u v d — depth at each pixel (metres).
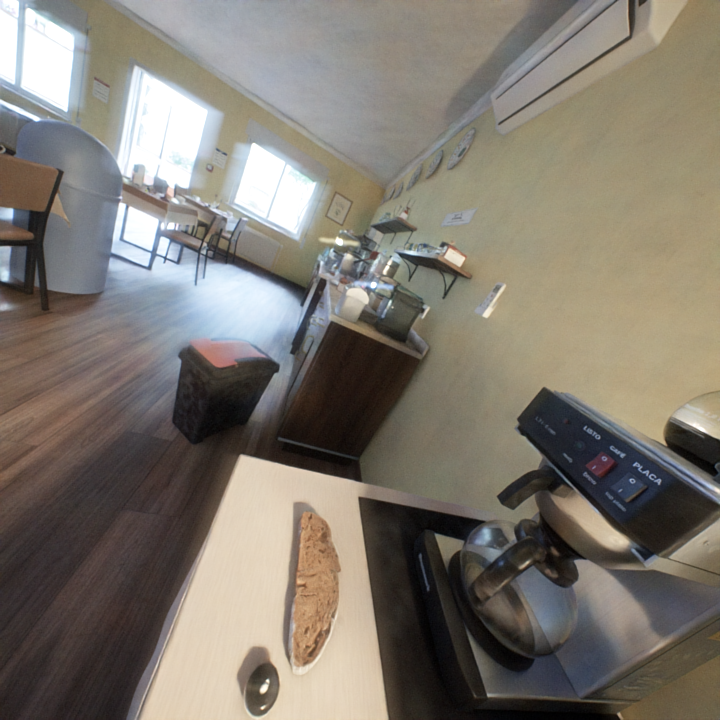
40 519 0.813
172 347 1.855
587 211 0.842
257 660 0.283
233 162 4.600
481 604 0.315
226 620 0.298
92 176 1.624
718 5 0.718
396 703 0.303
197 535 0.969
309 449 1.541
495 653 0.352
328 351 1.282
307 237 5.284
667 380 0.525
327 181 4.925
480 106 2.040
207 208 4.023
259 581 0.343
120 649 0.679
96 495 0.930
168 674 0.249
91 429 1.116
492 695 0.316
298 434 1.458
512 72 1.316
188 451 1.237
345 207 5.171
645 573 0.349
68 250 1.720
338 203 5.122
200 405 1.184
